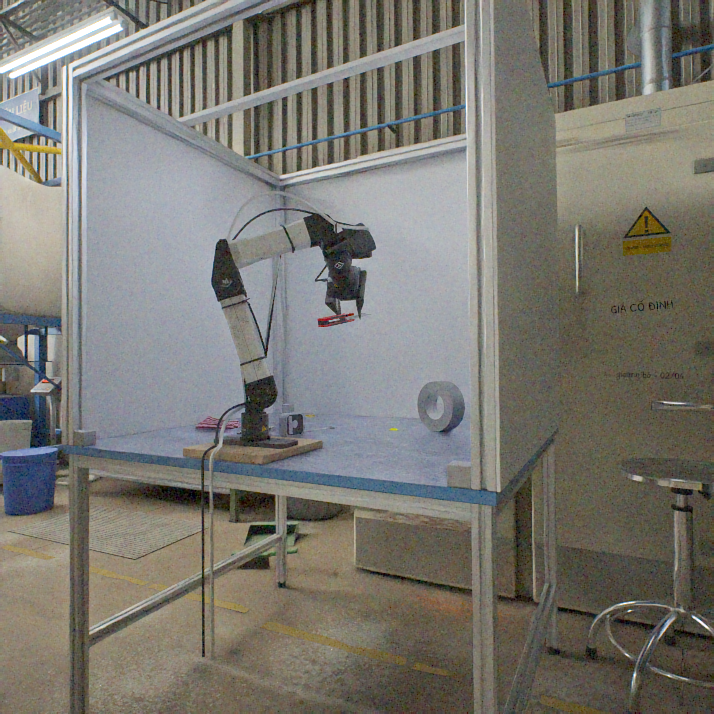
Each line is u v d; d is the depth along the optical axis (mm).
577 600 1780
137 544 2510
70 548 1268
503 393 794
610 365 1742
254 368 1115
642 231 1703
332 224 1138
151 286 1521
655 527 1678
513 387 871
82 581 1275
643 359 1698
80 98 1290
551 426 1359
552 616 1543
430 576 2022
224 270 1093
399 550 2083
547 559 1550
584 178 1785
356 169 1885
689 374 1639
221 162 1802
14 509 3033
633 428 1709
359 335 1912
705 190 1625
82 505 1278
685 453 1642
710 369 1614
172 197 1599
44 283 3636
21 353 3852
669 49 2219
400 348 1832
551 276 1415
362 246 1153
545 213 1315
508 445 823
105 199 1388
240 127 3636
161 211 1559
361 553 2160
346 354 1937
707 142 1624
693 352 1635
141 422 1482
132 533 2680
